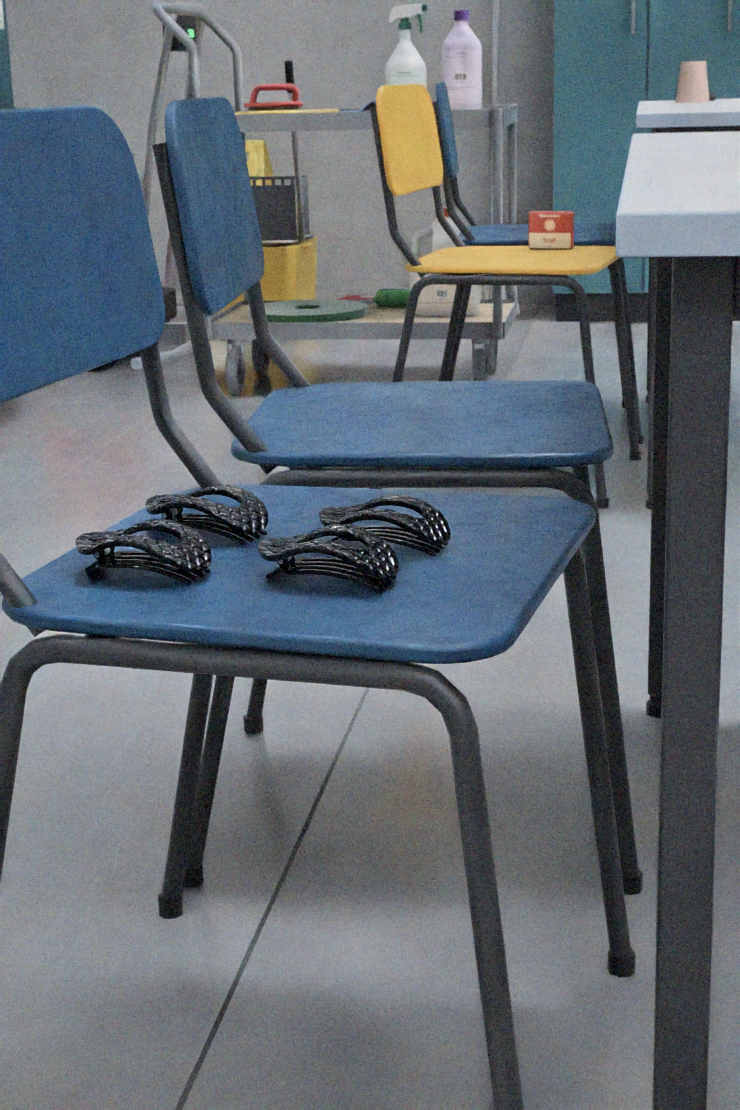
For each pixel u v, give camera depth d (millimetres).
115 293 1430
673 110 3177
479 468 1654
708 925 1087
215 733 1738
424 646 1099
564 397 1920
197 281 1633
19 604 1202
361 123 4258
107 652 1168
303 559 1260
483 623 1138
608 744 1705
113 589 1236
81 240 1380
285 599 1202
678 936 1092
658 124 3028
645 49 5405
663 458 2116
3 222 1264
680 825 1071
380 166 3259
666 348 2079
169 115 1616
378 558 1223
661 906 1088
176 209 1625
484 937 1132
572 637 1497
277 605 1189
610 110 5473
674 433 1003
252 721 2188
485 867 1122
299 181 5530
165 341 5147
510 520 1398
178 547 1247
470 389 1984
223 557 1312
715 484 1008
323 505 1463
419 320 4491
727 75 5388
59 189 1351
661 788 1067
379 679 1111
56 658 1182
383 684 1112
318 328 4420
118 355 1427
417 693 1108
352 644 1113
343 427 1788
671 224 939
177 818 1676
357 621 1149
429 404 1900
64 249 1351
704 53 5380
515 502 1456
